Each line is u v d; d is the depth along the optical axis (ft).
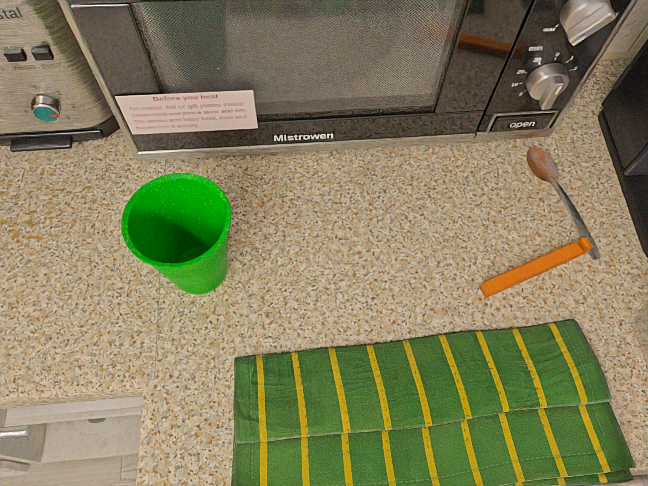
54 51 1.557
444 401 1.504
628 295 1.705
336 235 1.780
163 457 1.476
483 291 1.686
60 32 1.524
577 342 1.598
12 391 1.548
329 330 1.638
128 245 1.370
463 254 1.757
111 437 3.802
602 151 1.945
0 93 1.661
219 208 1.494
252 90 1.581
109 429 3.825
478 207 1.836
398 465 1.442
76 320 1.639
